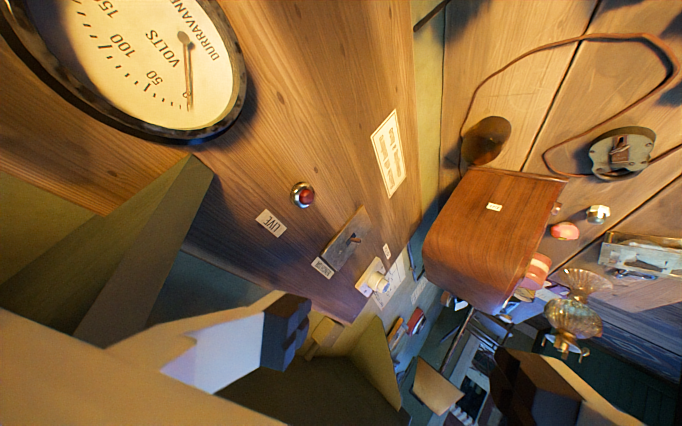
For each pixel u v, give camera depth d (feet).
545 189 1.394
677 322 4.668
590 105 1.041
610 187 1.253
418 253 2.723
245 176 0.608
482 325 10.235
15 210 0.386
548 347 7.999
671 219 1.185
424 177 1.847
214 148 0.524
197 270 0.677
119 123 0.380
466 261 1.379
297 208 0.803
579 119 1.107
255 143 0.593
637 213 1.268
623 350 6.627
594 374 7.226
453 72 1.313
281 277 0.884
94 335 0.244
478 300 1.634
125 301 0.281
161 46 0.372
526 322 9.566
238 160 0.577
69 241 0.414
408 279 2.864
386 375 1.976
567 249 1.794
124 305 0.278
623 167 1.145
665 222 1.214
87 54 0.320
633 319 5.408
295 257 0.899
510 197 1.457
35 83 0.318
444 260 1.499
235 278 0.796
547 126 1.220
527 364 0.168
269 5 0.495
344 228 1.063
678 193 1.084
